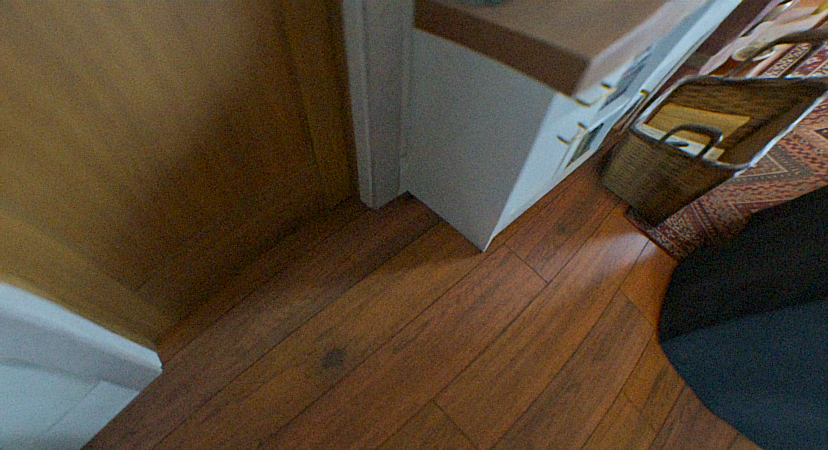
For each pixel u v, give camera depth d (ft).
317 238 2.999
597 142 2.971
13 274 1.322
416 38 1.633
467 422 2.329
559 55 1.124
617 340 2.473
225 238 2.448
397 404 2.409
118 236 1.733
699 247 2.734
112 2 0.986
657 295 2.611
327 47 1.630
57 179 1.228
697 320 2.023
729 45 2.869
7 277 1.277
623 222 2.960
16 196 1.171
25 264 1.349
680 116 2.763
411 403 2.406
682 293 2.361
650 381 2.309
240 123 1.770
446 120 2.053
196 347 2.664
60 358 1.617
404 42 1.662
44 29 0.950
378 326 2.643
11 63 0.957
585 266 2.761
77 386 1.947
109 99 1.151
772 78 2.515
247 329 2.697
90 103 1.119
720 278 2.055
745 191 3.055
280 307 2.754
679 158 2.293
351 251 2.922
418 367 2.502
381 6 1.323
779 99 2.542
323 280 2.826
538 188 2.619
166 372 2.594
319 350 2.595
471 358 2.504
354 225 3.031
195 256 2.354
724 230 2.854
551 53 1.142
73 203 1.357
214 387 2.526
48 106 1.053
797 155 3.204
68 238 1.456
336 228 3.030
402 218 3.035
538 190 2.612
